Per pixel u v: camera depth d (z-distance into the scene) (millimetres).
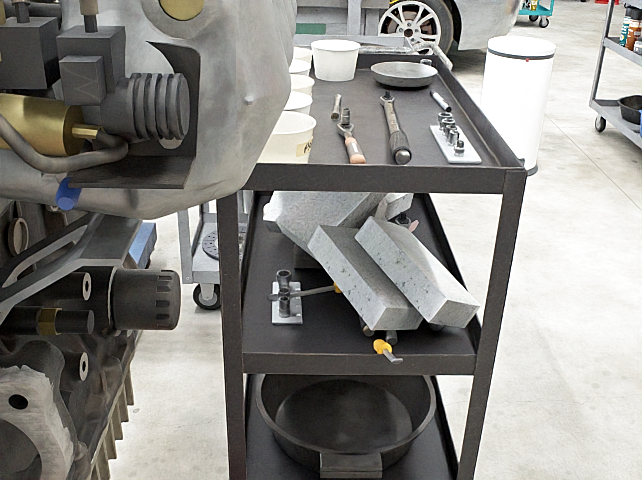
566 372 1987
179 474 1613
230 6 381
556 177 3326
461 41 4849
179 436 1724
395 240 1330
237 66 394
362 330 1300
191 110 388
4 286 509
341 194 1478
